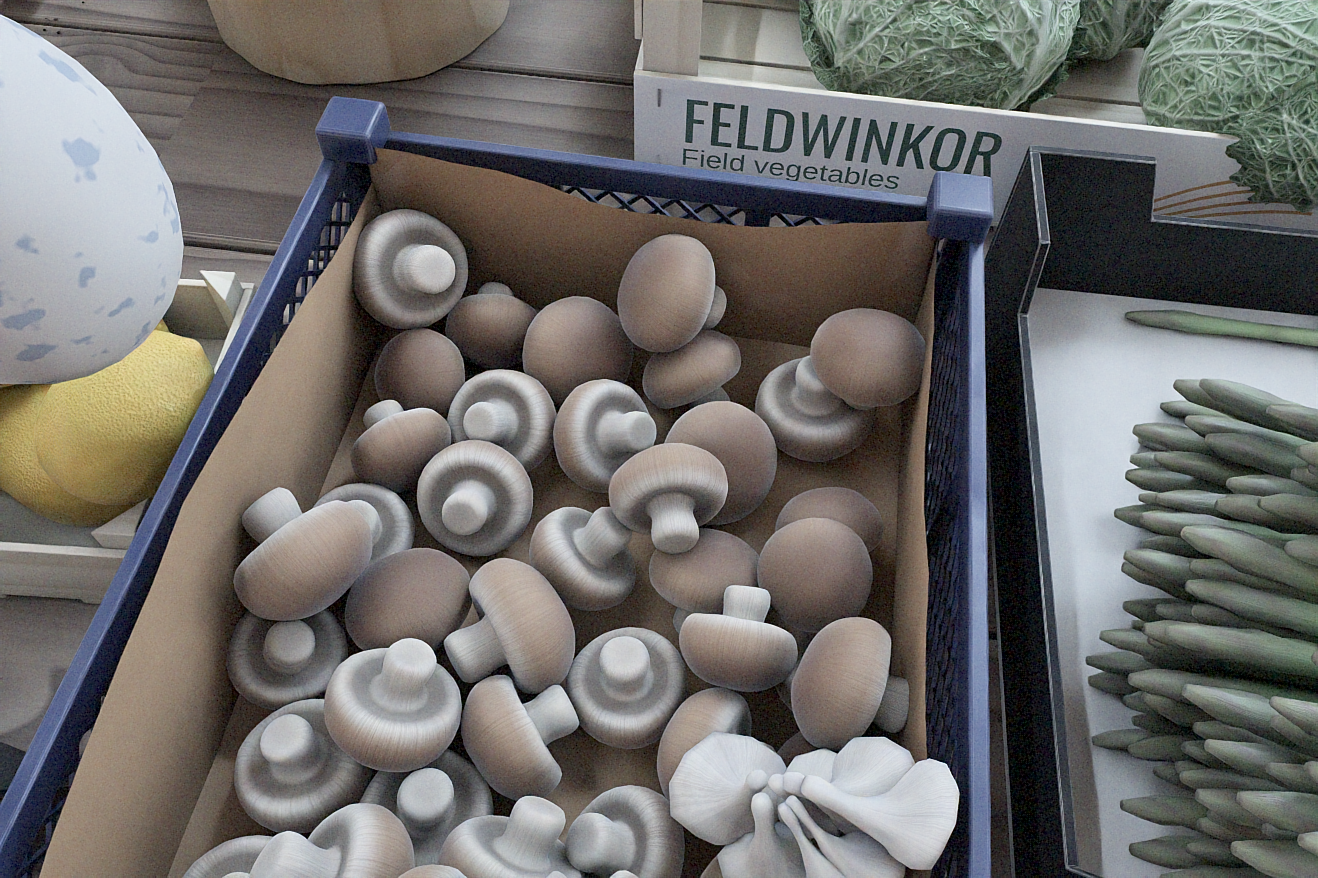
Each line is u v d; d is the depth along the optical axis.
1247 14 0.526
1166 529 0.388
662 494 0.427
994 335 0.532
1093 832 0.419
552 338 0.488
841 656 0.369
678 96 0.562
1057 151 0.504
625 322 0.490
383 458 0.459
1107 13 0.623
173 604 0.373
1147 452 0.486
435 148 0.489
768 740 0.435
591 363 0.493
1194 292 0.568
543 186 0.478
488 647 0.412
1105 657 0.436
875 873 0.324
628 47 0.698
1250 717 0.325
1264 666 0.340
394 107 0.659
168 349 0.399
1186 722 0.378
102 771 0.341
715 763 0.367
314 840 0.367
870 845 0.332
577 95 0.669
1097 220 0.534
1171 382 0.545
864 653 0.368
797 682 0.381
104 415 0.389
